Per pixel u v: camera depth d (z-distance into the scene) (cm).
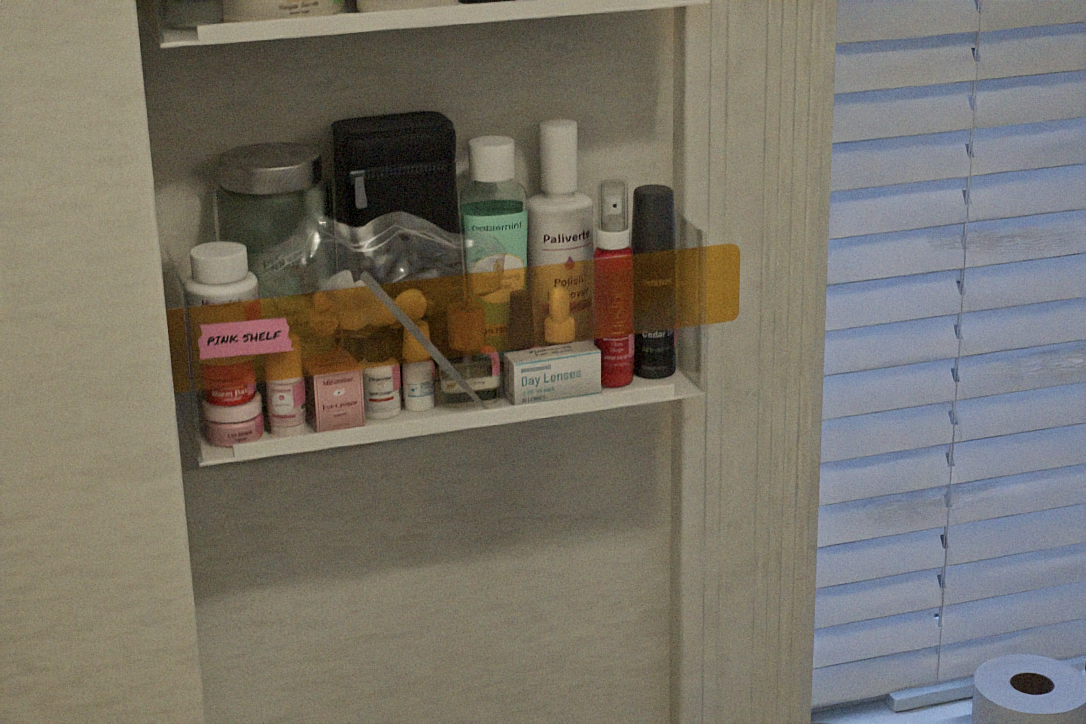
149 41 134.0
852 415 179.6
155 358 110.6
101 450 111.5
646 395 138.5
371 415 136.0
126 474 112.5
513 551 157.1
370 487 151.2
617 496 158.3
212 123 137.3
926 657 194.2
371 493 151.4
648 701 166.4
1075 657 198.6
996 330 182.6
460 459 152.7
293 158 133.5
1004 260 178.9
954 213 176.0
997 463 187.6
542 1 125.9
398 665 157.5
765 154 149.9
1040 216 181.1
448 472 152.8
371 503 151.7
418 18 123.8
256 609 151.8
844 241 175.4
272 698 155.1
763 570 163.0
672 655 164.7
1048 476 191.4
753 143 148.8
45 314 107.8
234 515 148.5
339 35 137.9
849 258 175.1
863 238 176.0
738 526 160.7
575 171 141.3
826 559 186.5
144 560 114.8
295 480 149.0
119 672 116.8
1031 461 188.5
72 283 107.6
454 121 142.8
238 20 124.0
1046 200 178.7
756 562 163.0
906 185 175.7
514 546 157.0
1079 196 179.6
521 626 159.8
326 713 157.1
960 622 193.8
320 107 139.3
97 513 112.8
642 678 165.4
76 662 115.7
